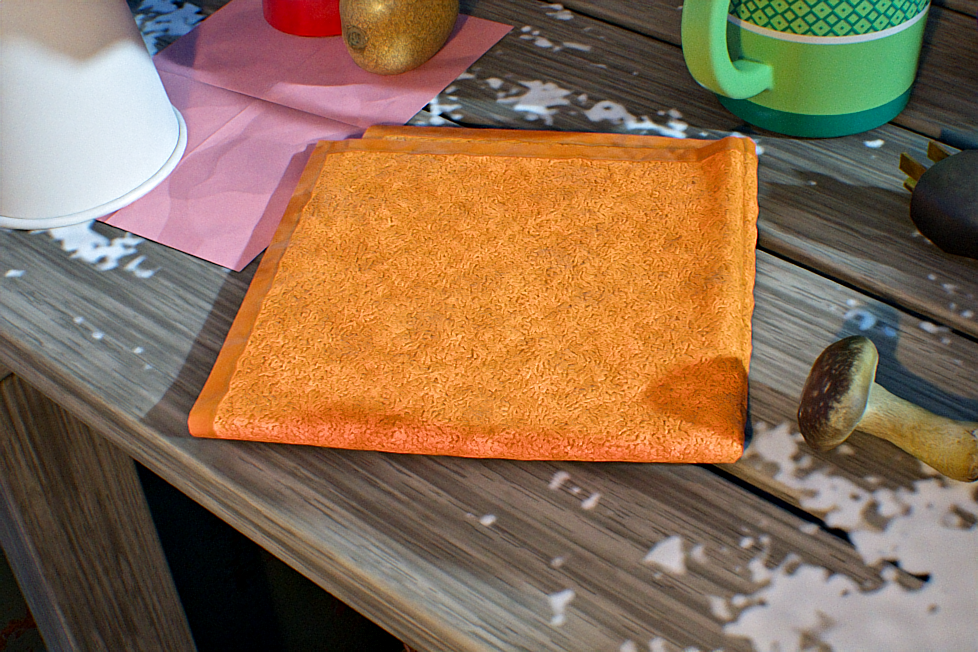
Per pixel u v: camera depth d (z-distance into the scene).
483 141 0.535
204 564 1.004
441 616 0.379
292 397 0.432
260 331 0.457
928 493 0.399
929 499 0.397
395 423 0.421
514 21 0.610
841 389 0.387
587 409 0.420
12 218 0.520
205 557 1.002
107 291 0.491
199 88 0.586
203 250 0.503
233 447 0.431
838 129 0.526
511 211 0.495
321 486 0.417
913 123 0.539
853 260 0.478
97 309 0.484
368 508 0.409
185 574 0.991
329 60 0.595
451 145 0.527
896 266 0.474
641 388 0.426
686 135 0.538
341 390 0.434
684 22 0.477
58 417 0.628
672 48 0.586
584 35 0.598
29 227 0.518
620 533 0.396
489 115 0.557
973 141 0.526
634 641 0.369
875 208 0.498
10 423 0.607
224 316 0.477
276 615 1.094
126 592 0.706
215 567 1.014
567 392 0.427
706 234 0.476
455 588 0.386
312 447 0.429
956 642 0.360
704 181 0.498
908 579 0.377
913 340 0.447
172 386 0.453
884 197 0.503
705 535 0.394
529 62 0.584
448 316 0.456
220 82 0.588
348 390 0.434
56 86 0.495
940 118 0.538
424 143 0.530
